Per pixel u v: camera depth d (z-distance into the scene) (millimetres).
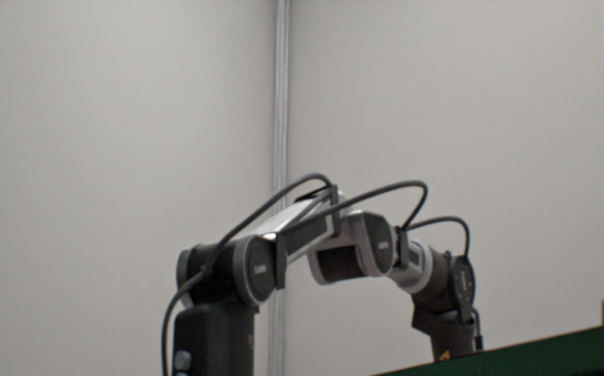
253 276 1741
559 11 2707
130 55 2930
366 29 3046
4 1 2747
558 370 1324
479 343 2291
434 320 2213
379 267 1987
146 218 2900
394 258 2074
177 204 2957
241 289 1735
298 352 3032
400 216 2899
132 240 2870
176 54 3011
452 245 2795
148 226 2901
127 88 2914
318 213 1804
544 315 2622
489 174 2761
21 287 2685
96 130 2849
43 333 2703
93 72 2863
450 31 2885
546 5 2730
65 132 2799
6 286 2664
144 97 2939
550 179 2661
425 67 2916
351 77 3054
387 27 3006
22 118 2738
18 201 2707
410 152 2907
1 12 2739
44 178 2753
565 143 2650
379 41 3015
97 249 2811
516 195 2709
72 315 2751
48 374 2697
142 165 2912
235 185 3067
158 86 2967
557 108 2675
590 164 2605
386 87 2981
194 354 1711
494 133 2768
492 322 2700
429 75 2905
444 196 2829
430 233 2838
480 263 2742
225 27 3111
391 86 2971
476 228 2762
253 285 1740
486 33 2821
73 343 2744
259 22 3179
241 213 3068
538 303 2635
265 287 1760
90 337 2772
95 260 2804
